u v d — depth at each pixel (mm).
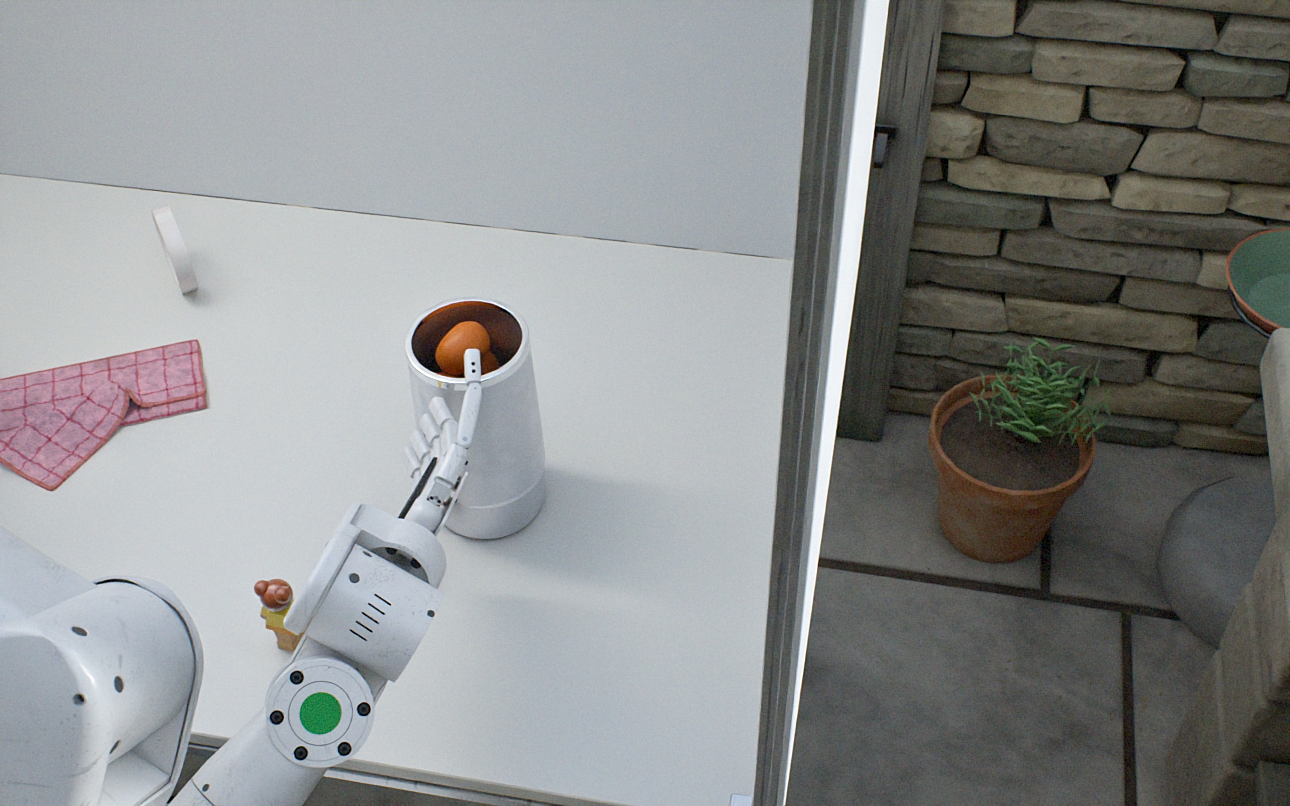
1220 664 1931
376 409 1609
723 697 1353
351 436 1583
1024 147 2180
